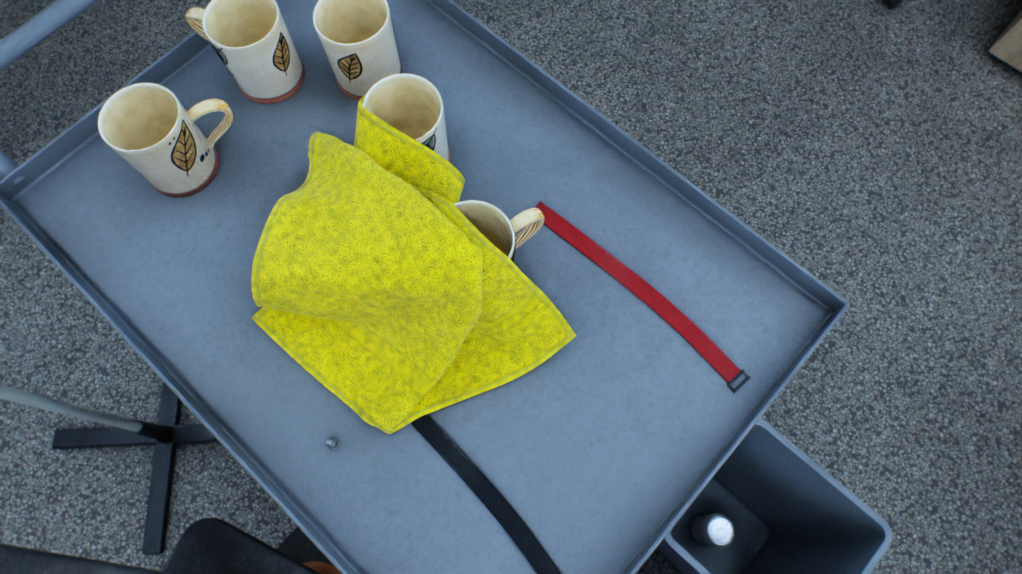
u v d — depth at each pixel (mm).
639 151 804
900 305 1621
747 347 748
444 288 658
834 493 1103
